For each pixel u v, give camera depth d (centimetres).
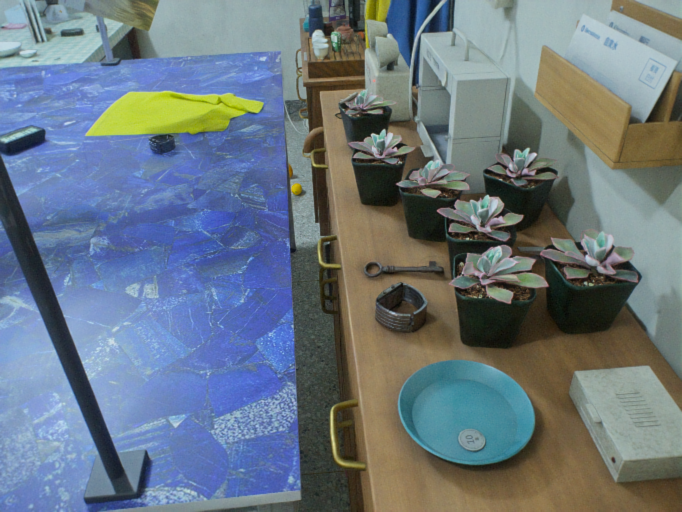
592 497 52.2
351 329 72.2
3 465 69.7
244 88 185.9
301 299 239.1
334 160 113.5
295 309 233.8
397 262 83.9
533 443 57.2
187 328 89.5
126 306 94.5
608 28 68.7
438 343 69.5
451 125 94.1
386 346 69.4
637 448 52.4
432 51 104.3
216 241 110.1
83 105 177.6
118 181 132.9
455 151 95.4
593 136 65.3
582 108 67.4
